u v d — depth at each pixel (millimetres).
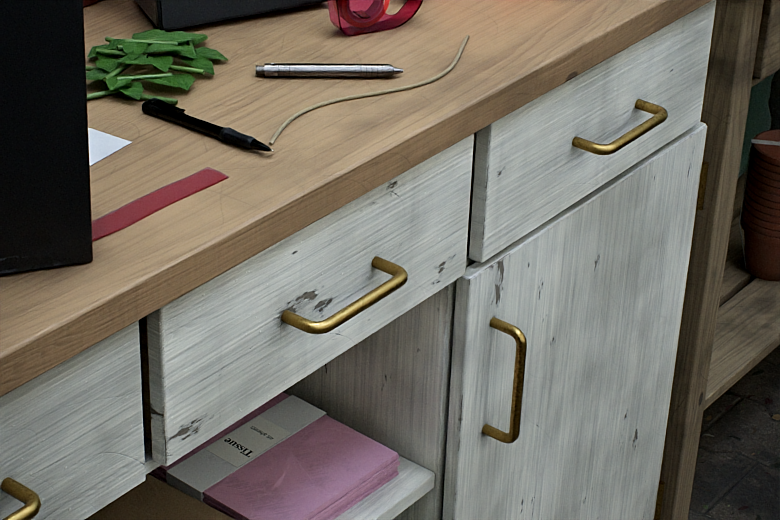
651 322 2099
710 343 2324
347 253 1533
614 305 2001
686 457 2394
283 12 1759
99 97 1572
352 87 1612
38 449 1295
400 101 1589
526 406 1909
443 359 1778
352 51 1682
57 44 1233
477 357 1784
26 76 1236
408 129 1541
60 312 1265
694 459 2420
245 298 1436
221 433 1847
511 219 1744
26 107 1247
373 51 1683
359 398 1879
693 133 2017
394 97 1596
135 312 1315
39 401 1279
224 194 1427
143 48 1607
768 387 2834
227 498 1753
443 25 1744
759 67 2140
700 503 2568
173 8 1687
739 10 2065
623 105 1853
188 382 1413
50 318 1258
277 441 1836
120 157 1477
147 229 1373
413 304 1649
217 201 1416
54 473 1319
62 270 1316
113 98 1575
